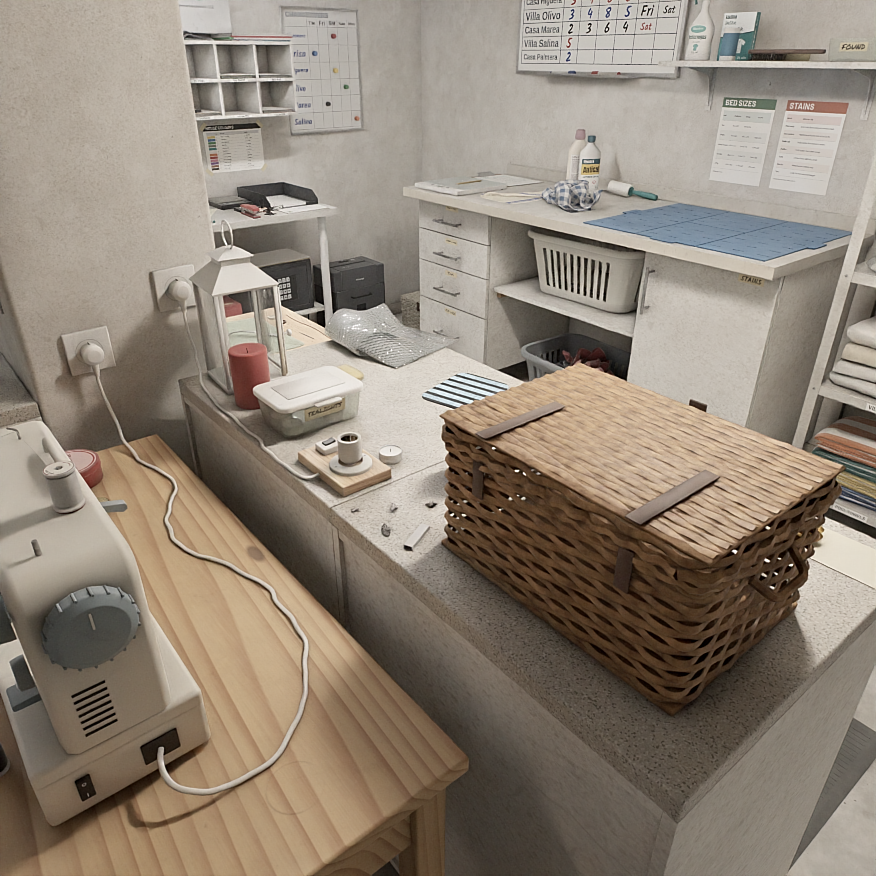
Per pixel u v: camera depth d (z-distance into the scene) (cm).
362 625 109.3
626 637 71.3
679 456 76.9
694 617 65.3
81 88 119.6
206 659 90.4
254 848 68.9
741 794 76.2
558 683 74.3
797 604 84.3
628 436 80.9
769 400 237.7
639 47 283.8
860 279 211.8
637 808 69.0
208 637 93.9
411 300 403.2
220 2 302.7
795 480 72.5
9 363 152.5
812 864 141.5
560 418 84.8
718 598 64.4
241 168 346.5
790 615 83.4
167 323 144.4
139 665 68.7
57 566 61.7
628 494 70.0
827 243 227.7
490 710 85.9
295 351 157.6
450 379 143.8
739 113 262.2
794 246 222.0
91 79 120.1
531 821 86.4
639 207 281.4
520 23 325.6
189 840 69.6
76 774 68.9
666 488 71.0
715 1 257.0
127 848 68.9
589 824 76.5
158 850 68.7
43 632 59.7
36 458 77.8
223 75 302.7
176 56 126.9
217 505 121.4
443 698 95.0
